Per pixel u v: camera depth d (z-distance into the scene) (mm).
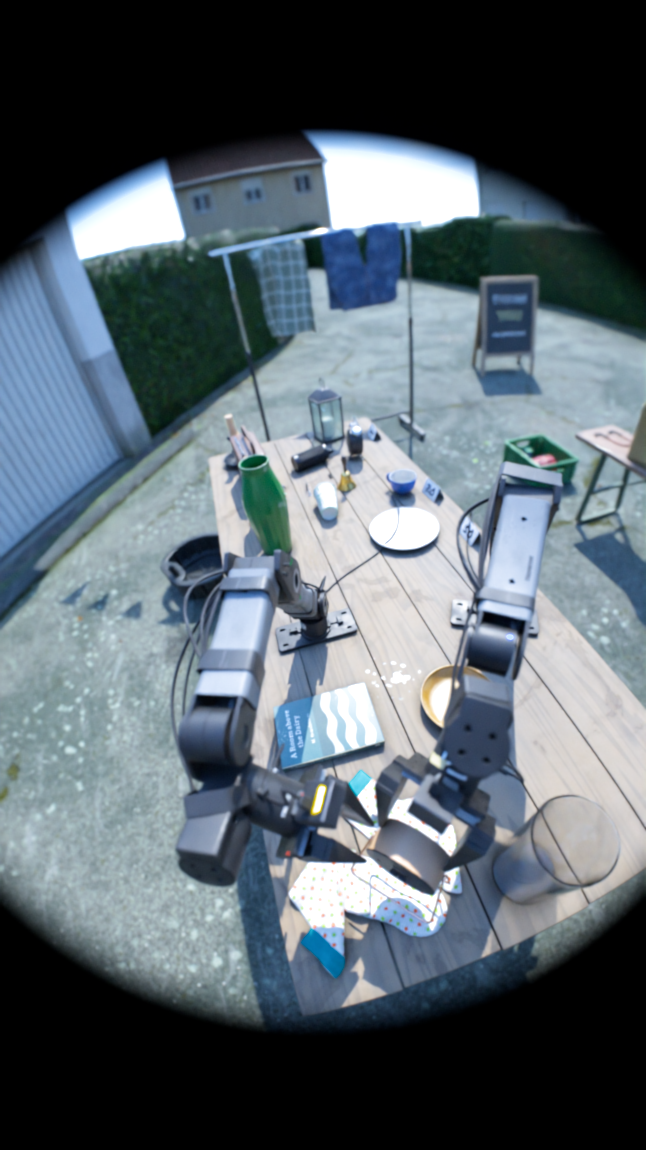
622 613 1688
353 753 720
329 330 6573
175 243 3783
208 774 410
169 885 1197
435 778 371
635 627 1624
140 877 1222
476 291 8002
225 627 459
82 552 2698
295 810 405
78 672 1916
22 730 1706
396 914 521
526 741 684
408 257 2390
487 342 3788
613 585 1809
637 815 558
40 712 1769
